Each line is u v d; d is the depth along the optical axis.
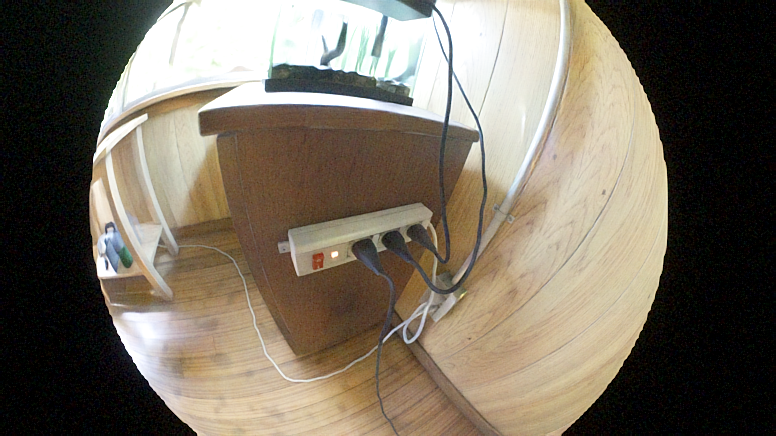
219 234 0.814
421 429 0.346
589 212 0.177
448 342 0.457
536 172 0.246
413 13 0.182
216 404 0.233
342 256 0.234
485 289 0.354
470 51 0.282
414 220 0.278
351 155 0.197
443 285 0.401
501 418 0.269
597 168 0.157
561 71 0.151
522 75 0.220
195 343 0.376
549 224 0.238
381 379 0.497
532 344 0.254
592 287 0.167
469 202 0.367
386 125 0.186
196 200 0.681
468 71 0.301
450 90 0.182
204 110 0.091
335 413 0.370
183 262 0.604
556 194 0.223
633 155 0.092
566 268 0.213
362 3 0.173
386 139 0.208
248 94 0.165
